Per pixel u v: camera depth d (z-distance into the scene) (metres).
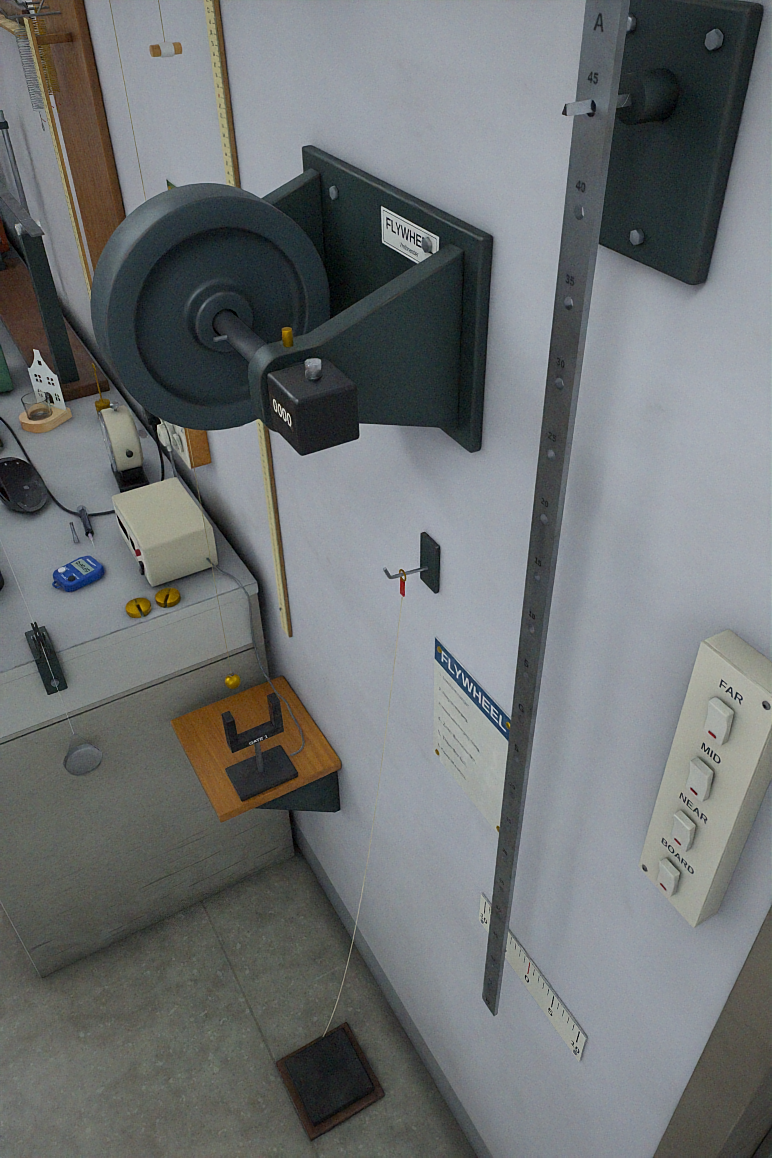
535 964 1.038
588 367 0.606
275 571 1.431
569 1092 1.077
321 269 0.775
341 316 0.662
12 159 2.104
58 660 1.407
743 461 0.514
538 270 0.618
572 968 0.951
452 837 1.140
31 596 1.500
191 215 0.695
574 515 0.676
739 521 0.532
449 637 0.947
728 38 0.421
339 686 1.354
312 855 1.944
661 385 0.551
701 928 0.711
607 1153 1.036
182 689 1.573
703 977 0.732
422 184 0.708
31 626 1.319
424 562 0.925
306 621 1.393
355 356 0.669
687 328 0.518
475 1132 1.518
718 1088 0.761
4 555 1.588
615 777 0.749
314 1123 1.581
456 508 0.838
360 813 1.488
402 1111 1.619
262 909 1.930
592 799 0.795
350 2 0.713
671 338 0.531
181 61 1.074
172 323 0.751
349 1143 1.581
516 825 0.813
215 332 0.805
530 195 0.599
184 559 1.501
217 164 1.082
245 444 1.366
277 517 1.337
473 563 0.844
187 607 1.477
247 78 0.927
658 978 0.797
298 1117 1.615
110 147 1.467
